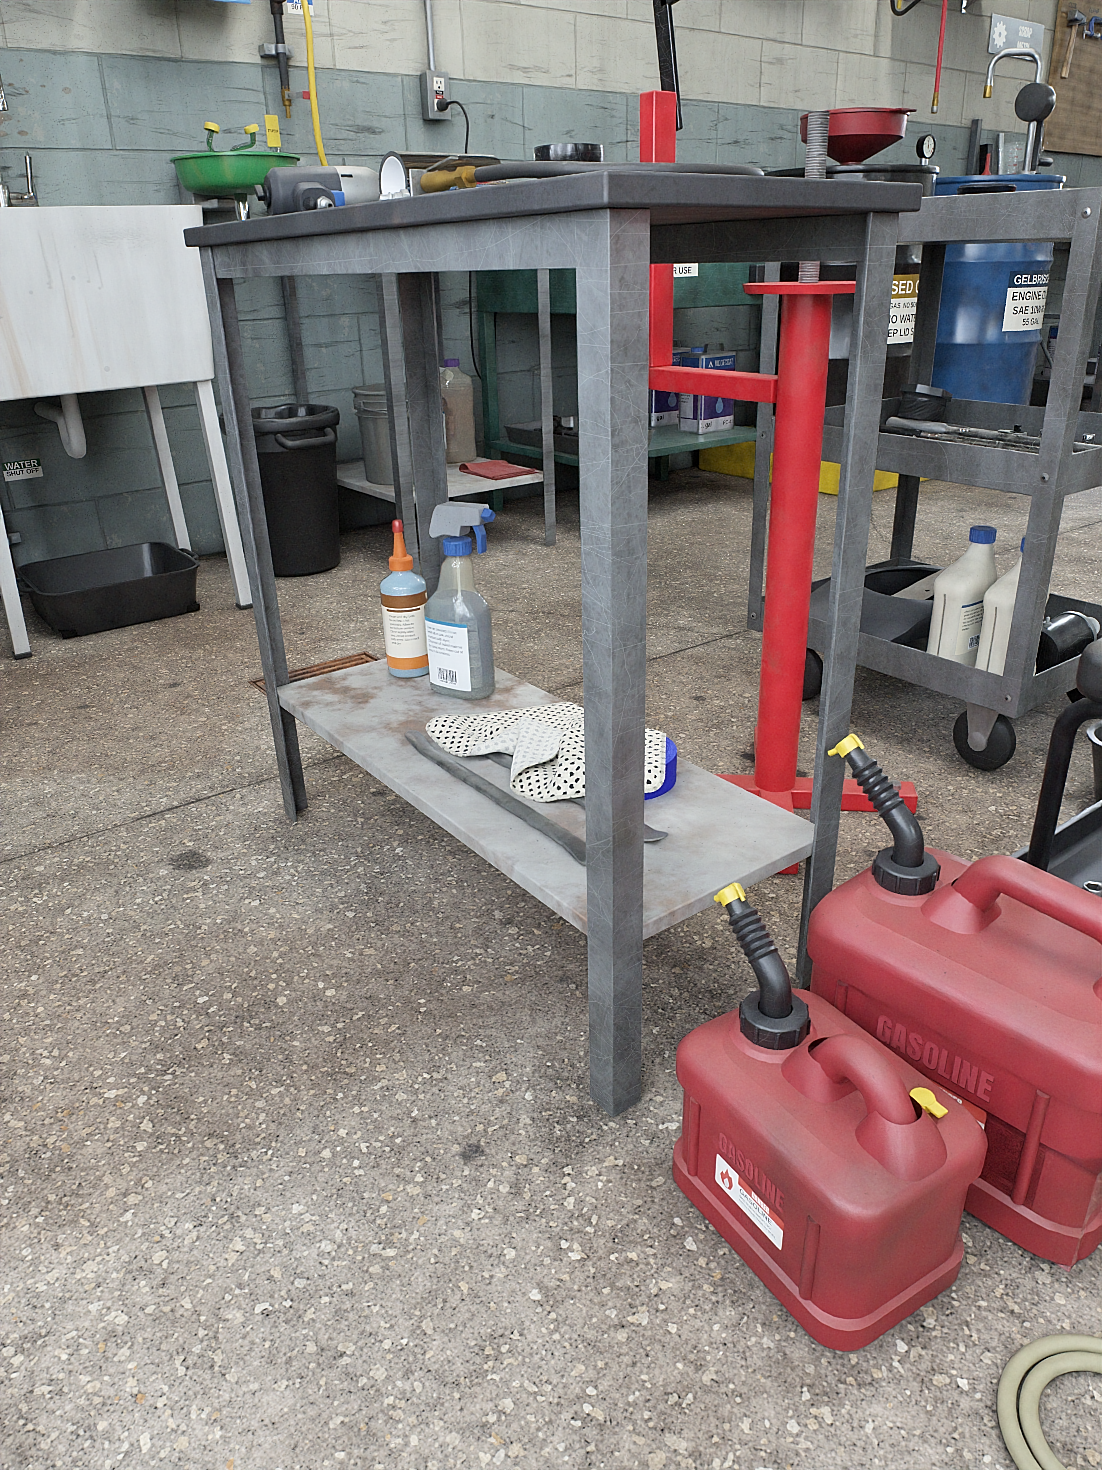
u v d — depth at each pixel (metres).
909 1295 0.752
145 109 2.438
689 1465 0.673
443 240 0.794
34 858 1.410
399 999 1.120
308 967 1.175
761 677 1.418
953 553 2.705
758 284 1.189
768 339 1.620
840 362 3.363
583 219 0.655
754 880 0.977
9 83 2.258
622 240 0.648
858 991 0.873
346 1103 0.982
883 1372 0.726
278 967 1.176
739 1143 0.773
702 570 2.614
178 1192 0.889
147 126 2.452
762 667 1.410
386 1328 0.769
